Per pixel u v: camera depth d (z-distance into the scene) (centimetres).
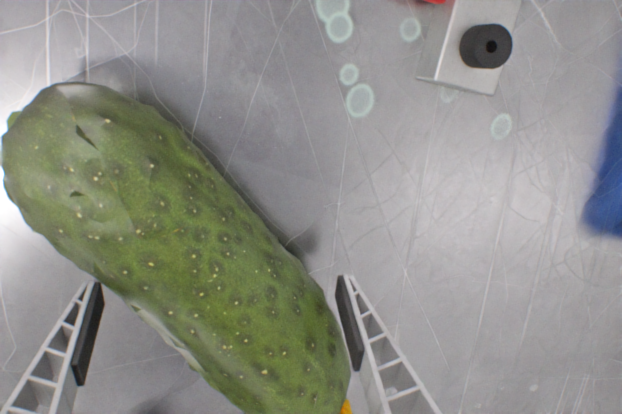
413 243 19.4
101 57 15.0
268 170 17.2
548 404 23.9
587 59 18.8
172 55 15.5
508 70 18.2
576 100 19.2
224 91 16.1
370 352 13.9
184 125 16.2
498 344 21.9
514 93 18.5
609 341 23.6
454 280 20.4
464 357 21.7
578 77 18.9
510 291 21.2
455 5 15.4
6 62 14.4
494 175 19.3
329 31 16.3
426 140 18.2
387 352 14.5
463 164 18.9
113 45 15.0
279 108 16.7
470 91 17.0
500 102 18.5
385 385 14.1
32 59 14.6
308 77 16.6
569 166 20.0
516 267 20.9
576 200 20.6
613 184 20.8
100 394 18.3
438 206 19.2
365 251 19.1
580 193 20.5
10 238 16.0
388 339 14.4
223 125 16.4
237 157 16.9
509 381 22.8
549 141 19.4
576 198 20.6
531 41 18.0
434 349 21.2
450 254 20.0
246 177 17.1
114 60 15.1
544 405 23.9
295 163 17.4
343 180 18.0
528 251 20.8
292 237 18.2
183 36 15.4
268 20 15.8
